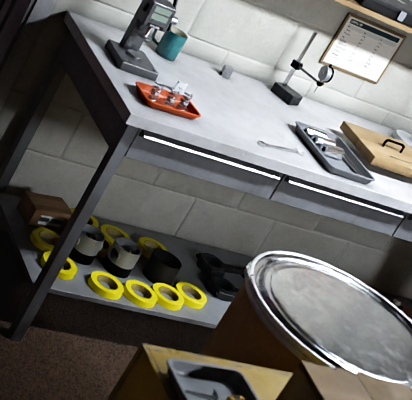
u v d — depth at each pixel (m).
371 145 4.344
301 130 4.206
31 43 4.124
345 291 3.258
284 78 4.616
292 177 3.991
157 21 3.876
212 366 2.500
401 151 4.451
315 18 4.513
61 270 4.029
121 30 4.224
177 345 4.471
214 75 4.330
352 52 4.655
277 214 4.994
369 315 3.203
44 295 3.897
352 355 2.945
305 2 4.456
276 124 4.212
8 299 4.151
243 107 4.186
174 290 4.319
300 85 4.663
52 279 3.872
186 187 4.739
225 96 4.188
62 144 4.416
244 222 4.952
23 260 4.010
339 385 2.485
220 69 4.431
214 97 4.117
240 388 2.520
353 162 4.250
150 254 4.475
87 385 3.953
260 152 3.878
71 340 4.133
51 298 4.300
